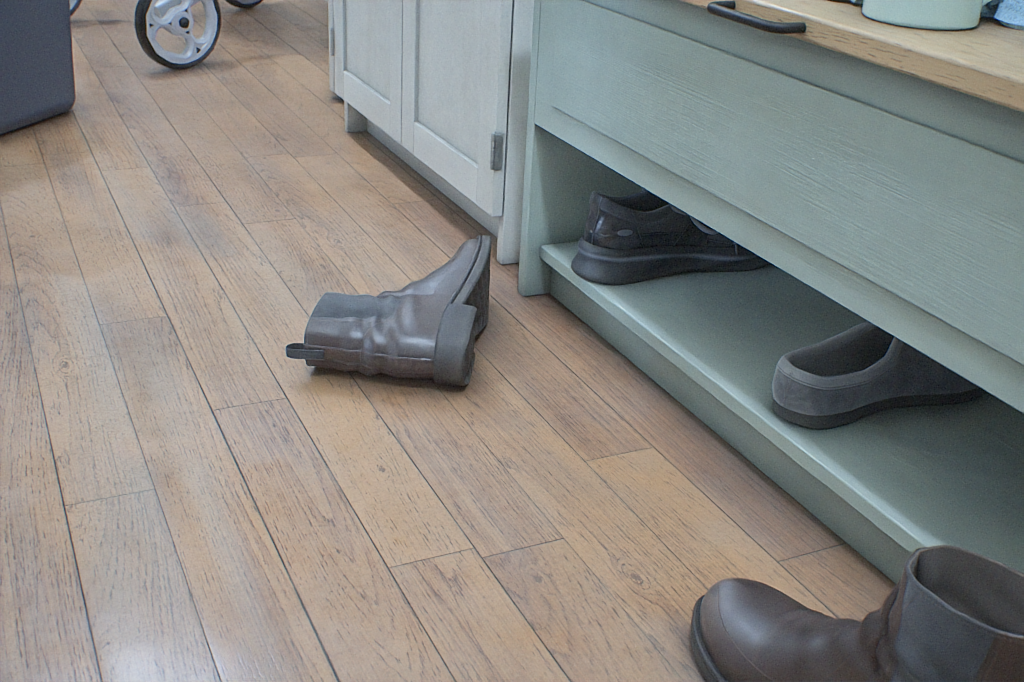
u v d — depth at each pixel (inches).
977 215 32.99
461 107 66.97
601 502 44.71
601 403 51.91
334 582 39.46
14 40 82.18
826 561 41.96
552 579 40.22
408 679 35.39
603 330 57.90
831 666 32.17
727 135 43.29
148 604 37.92
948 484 41.66
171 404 49.88
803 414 44.52
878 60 34.64
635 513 44.15
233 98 96.69
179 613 37.59
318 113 93.71
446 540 41.97
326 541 41.55
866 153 36.72
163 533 41.47
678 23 45.37
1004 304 32.56
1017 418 46.46
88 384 51.10
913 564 30.29
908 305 36.19
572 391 52.80
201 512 42.76
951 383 46.71
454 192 75.26
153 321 57.22
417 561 40.76
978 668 27.94
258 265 64.35
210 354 54.31
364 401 50.98
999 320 32.81
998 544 38.39
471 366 53.61
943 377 46.52
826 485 42.40
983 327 33.38
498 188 64.06
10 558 39.71
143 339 55.37
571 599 39.28
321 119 92.13
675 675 36.14
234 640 36.57
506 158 63.52
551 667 36.19
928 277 35.06
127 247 65.79
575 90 53.42
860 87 36.73
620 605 39.12
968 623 27.81
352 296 54.02
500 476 46.03
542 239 61.19
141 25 100.43
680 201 47.06
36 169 77.50
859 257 37.71
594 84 51.75
